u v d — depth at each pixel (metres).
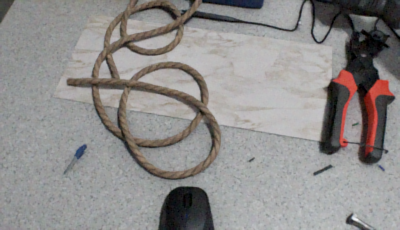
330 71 0.621
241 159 0.549
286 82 0.613
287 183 0.529
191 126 0.566
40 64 0.648
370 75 0.593
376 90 0.571
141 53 0.645
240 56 0.642
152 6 0.702
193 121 0.570
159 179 0.537
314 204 0.513
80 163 0.553
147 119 0.587
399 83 0.608
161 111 0.592
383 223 0.498
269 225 0.501
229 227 0.501
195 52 0.649
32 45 0.670
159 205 0.519
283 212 0.509
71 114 0.596
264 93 0.603
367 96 0.576
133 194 0.527
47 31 0.685
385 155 0.546
